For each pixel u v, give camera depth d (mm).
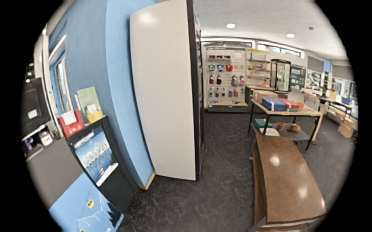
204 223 776
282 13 977
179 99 925
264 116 3038
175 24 691
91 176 570
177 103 942
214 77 3495
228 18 1684
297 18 901
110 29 582
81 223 323
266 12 1135
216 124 2792
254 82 3265
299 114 1183
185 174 1271
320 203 303
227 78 3420
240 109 3296
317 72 2409
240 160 1565
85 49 625
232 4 1156
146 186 1165
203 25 2144
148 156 1301
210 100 3597
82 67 700
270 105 1285
